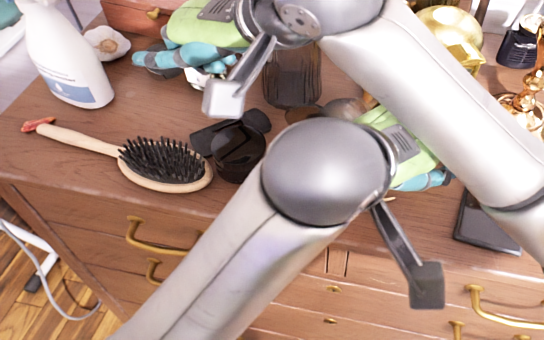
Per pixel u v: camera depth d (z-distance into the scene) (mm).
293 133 319
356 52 355
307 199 301
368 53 355
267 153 325
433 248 591
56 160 644
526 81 665
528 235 412
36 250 1403
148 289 931
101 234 758
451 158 398
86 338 1256
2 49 771
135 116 701
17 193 695
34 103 707
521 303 660
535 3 849
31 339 1246
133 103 717
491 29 908
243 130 636
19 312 1288
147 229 708
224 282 326
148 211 660
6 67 1287
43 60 643
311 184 299
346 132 318
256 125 695
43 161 642
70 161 644
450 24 656
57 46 620
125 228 721
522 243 424
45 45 621
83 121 690
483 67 812
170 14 759
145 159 618
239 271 322
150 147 647
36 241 1347
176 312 339
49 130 656
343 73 784
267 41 385
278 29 370
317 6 338
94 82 671
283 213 330
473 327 762
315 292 775
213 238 333
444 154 398
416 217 617
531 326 618
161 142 642
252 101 733
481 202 428
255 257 318
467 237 593
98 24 830
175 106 718
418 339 856
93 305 1311
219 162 606
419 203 631
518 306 669
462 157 392
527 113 702
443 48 384
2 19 796
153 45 752
